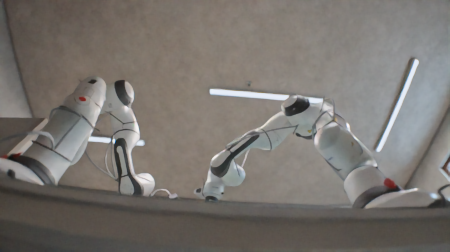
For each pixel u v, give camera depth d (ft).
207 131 9.069
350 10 6.842
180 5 6.789
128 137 3.291
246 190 10.698
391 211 1.213
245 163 9.887
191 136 9.179
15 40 7.059
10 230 0.985
